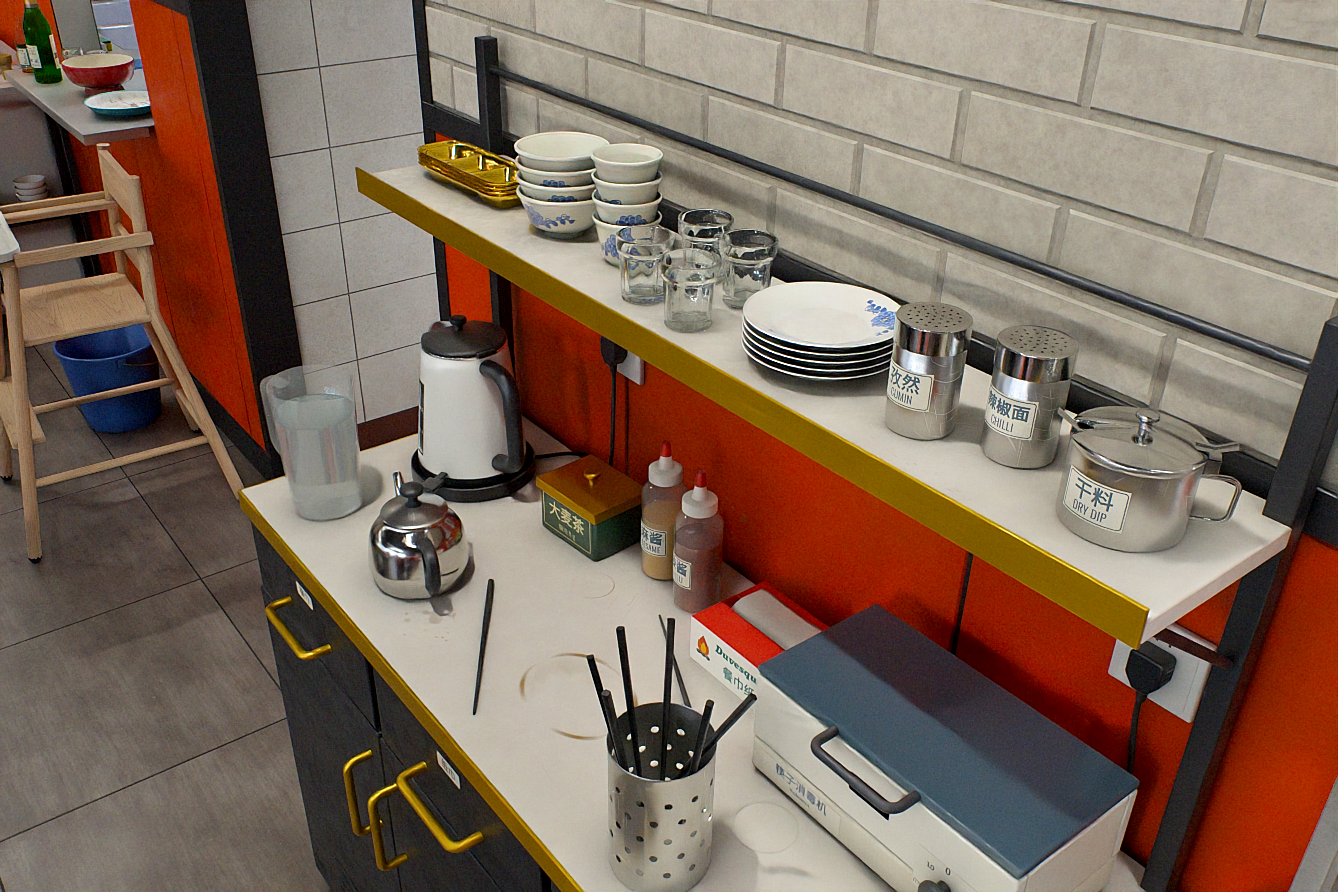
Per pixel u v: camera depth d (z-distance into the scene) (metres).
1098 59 0.932
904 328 0.944
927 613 1.286
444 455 1.643
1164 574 0.823
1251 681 0.990
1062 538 0.860
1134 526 0.833
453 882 1.417
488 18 1.639
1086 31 0.930
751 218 1.320
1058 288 1.027
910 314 0.958
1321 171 0.824
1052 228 1.011
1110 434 0.840
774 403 1.013
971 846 0.981
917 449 0.969
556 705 1.306
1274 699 0.977
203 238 3.094
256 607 2.814
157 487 3.269
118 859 2.164
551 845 1.137
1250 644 0.935
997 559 0.860
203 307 3.304
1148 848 1.136
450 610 1.450
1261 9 0.824
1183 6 0.864
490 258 1.347
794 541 1.439
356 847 1.771
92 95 3.404
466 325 1.645
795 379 1.077
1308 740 0.964
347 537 1.582
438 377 1.597
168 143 3.086
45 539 3.043
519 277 1.306
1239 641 0.941
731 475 1.503
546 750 1.247
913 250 1.144
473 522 1.619
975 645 1.241
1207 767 1.003
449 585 1.471
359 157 3.060
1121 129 0.934
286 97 2.879
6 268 2.684
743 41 1.244
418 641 1.397
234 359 3.210
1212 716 0.983
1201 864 1.090
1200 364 0.939
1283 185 0.845
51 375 3.849
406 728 1.379
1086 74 0.944
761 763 1.207
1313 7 0.794
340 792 1.745
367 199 3.123
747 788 1.205
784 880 1.106
